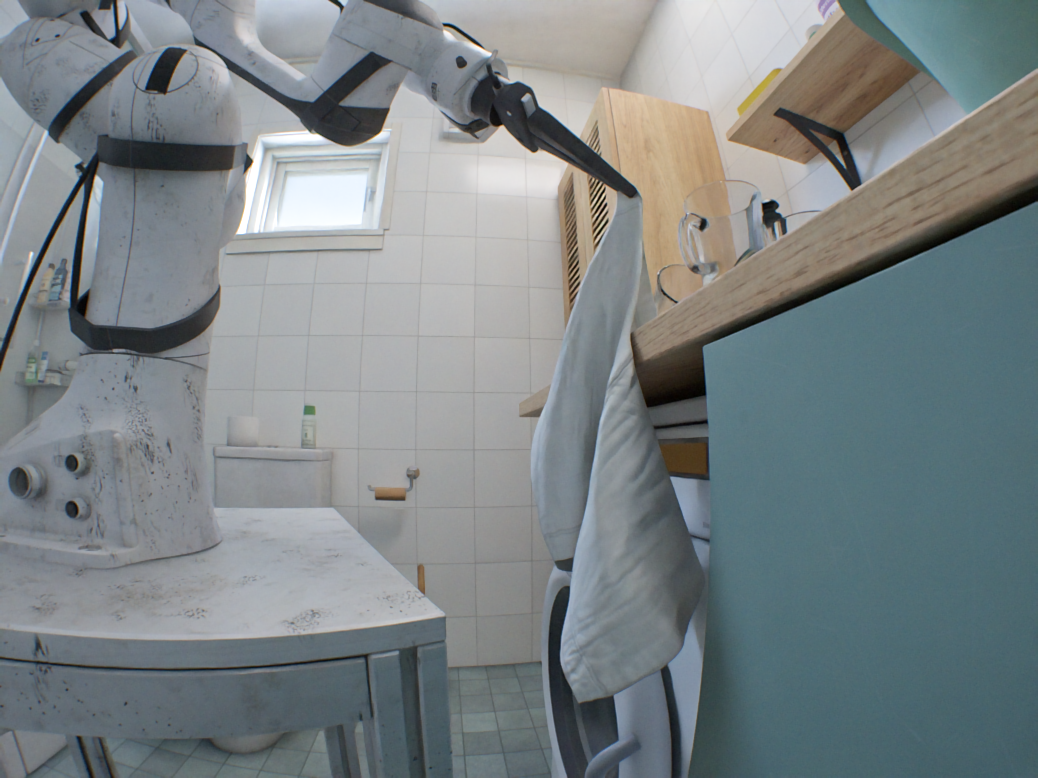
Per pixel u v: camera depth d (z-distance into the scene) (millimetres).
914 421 102
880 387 117
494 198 1599
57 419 200
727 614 194
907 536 101
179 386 262
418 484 1416
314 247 1459
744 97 946
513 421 1492
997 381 73
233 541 296
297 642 154
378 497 1307
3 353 189
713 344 222
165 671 124
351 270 1479
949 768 59
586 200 1262
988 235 72
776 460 170
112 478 207
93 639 108
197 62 204
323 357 1424
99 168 266
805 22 659
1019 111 51
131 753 584
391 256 1508
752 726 156
